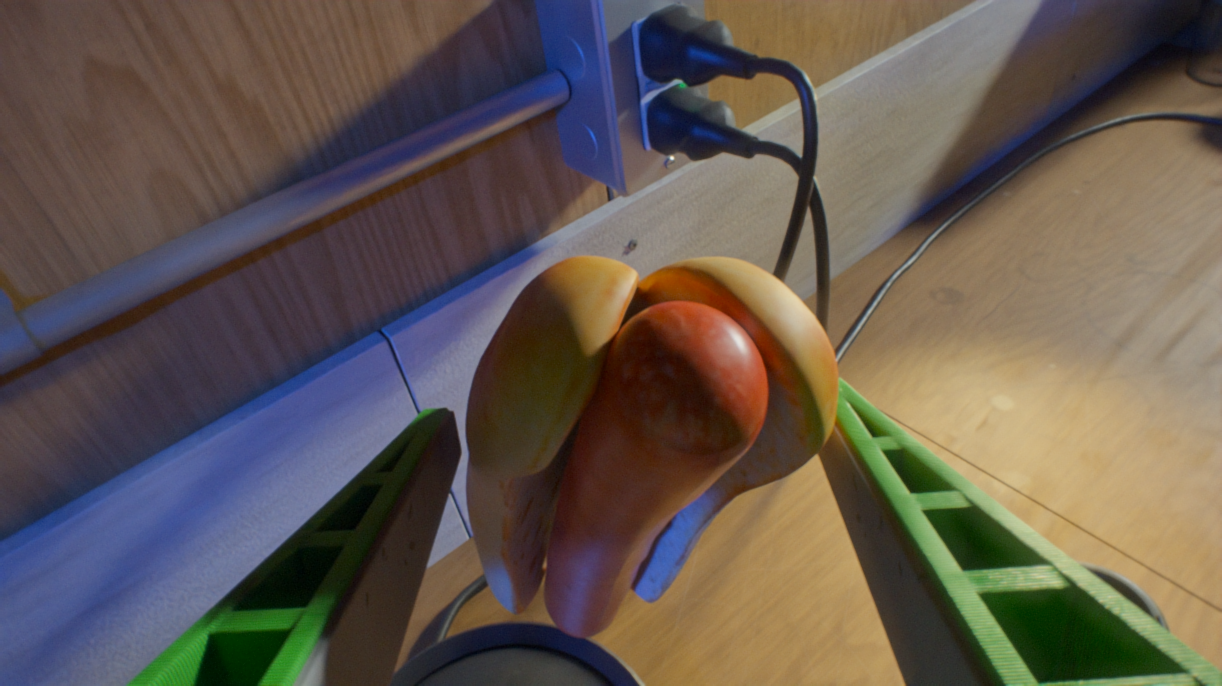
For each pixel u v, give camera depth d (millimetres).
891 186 677
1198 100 824
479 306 444
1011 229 701
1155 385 544
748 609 462
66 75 283
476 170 415
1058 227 693
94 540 359
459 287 440
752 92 526
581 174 463
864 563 92
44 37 274
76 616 371
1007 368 576
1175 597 429
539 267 459
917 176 699
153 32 294
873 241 701
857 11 558
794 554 485
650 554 169
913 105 640
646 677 440
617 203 484
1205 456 494
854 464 93
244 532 411
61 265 310
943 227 707
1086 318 603
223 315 363
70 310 301
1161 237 663
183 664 70
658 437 80
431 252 421
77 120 292
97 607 376
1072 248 669
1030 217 710
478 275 446
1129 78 881
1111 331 589
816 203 354
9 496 337
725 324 85
